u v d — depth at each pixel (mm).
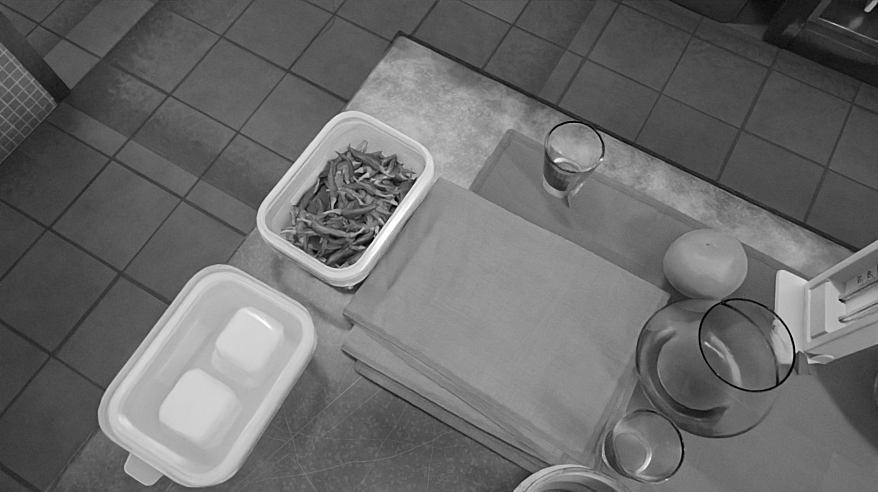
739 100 1539
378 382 498
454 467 479
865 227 1416
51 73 1454
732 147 1490
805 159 1479
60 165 1453
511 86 1548
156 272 1359
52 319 1318
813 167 1471
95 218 1404
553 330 511
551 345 506
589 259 528
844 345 468
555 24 1620
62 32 1593
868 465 480
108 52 1572
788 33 1549
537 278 528
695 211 561
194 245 1383
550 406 489
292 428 488
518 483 475
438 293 522
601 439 478
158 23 1607
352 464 479
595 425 482
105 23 1605
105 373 1277
